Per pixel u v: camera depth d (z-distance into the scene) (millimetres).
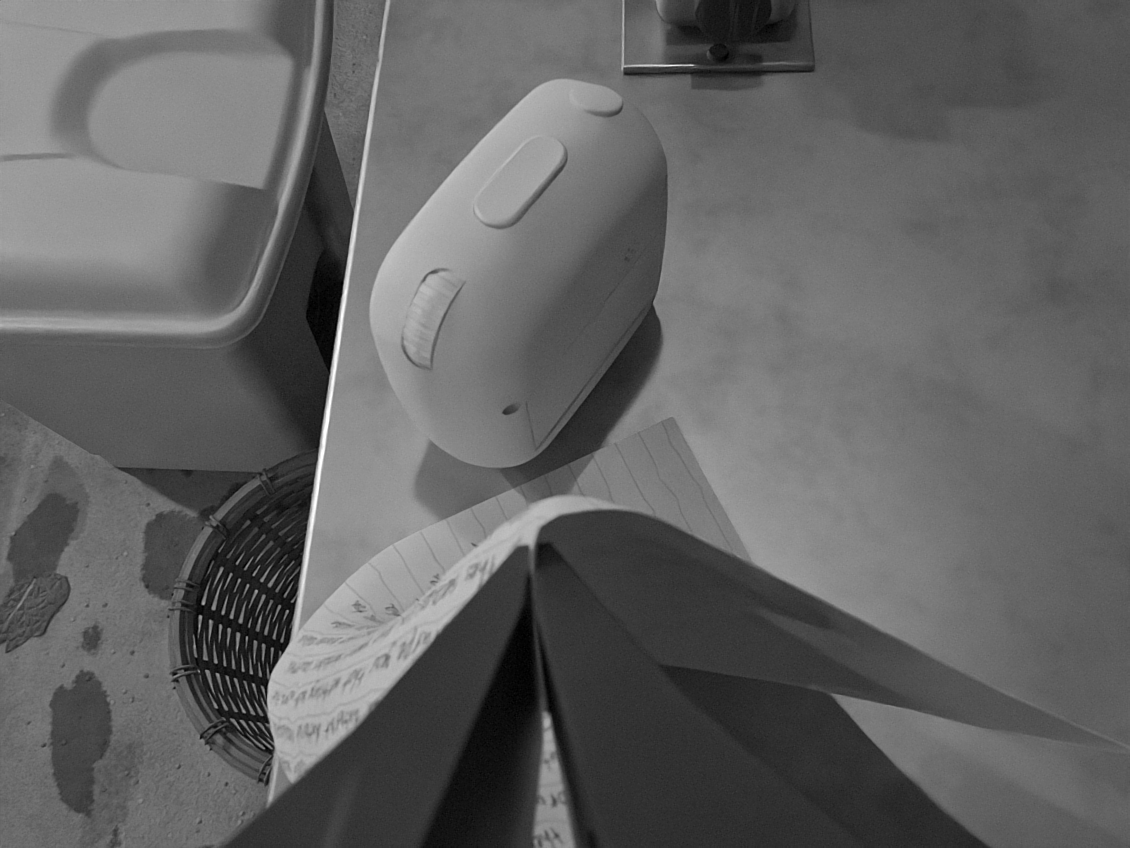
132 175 748
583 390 234
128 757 977
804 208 276
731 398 252
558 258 184
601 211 189
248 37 817
